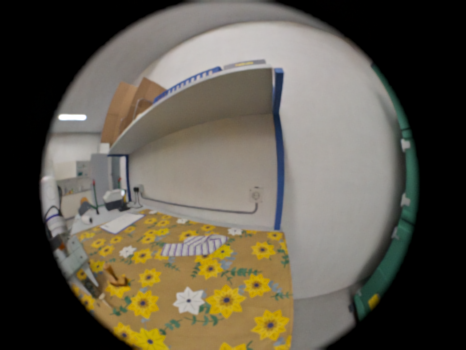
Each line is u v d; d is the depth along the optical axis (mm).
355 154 312
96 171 1171
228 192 577
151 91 455
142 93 401
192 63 532
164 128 537
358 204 330
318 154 404
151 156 761
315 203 437
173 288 171
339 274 365
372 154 245
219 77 217
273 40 274
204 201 633
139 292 116
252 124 490
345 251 364
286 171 471
